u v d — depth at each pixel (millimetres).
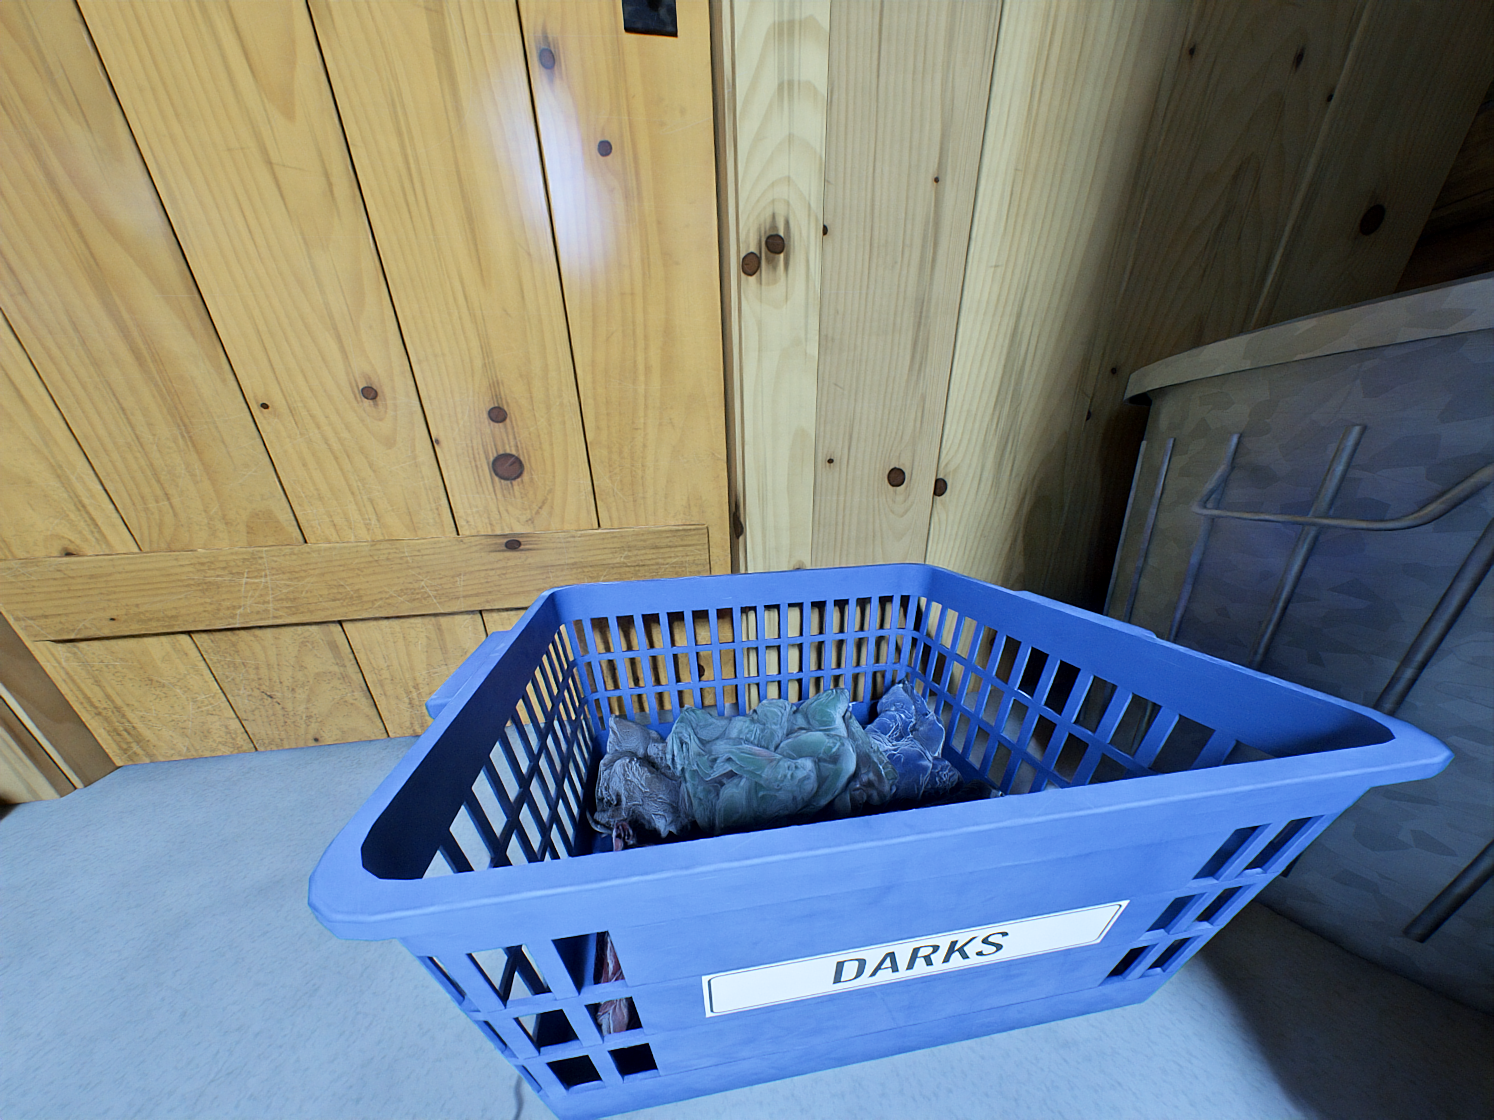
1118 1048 250
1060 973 225
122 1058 261
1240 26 384
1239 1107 226
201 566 440
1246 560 297
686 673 589
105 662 479
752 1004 189
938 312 437
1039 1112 227
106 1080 252
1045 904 185
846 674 525
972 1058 248
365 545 455
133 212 353
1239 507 297
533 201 385
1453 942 258
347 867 132
